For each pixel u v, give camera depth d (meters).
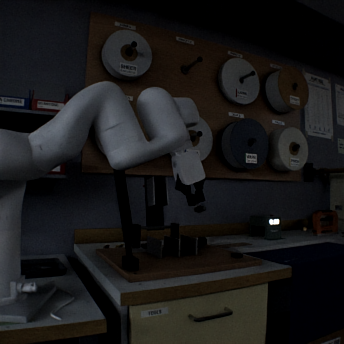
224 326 0.780
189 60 1.472
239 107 1.598
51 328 0.542
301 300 0.883
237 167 1.520
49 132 0.540
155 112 0.629
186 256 0.944
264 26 1.538
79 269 1.167
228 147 1.448
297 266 0.879
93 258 0.960
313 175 1.823
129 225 0.776
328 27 1.496
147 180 1.111
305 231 1.678
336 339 1.298
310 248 1.156
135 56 1.262
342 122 2.059
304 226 1.717
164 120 0.629
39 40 1.187
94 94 0.540
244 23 1.520
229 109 1.567
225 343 0.780
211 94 1.520
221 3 1.352
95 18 1.267
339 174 1.793
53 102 1.000
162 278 0.750
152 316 0.691
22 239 1.132
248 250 1.117
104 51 1.209
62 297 0.699
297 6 1.335
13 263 0.622
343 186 1.757
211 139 1.416
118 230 1.283
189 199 0.990
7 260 0.610
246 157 1.460
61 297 0.699
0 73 1.117
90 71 1.250
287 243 1.277
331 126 1.998
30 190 1.136
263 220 1.416
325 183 1.941
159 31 1.404
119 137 0.557
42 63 1.191
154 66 1.385
